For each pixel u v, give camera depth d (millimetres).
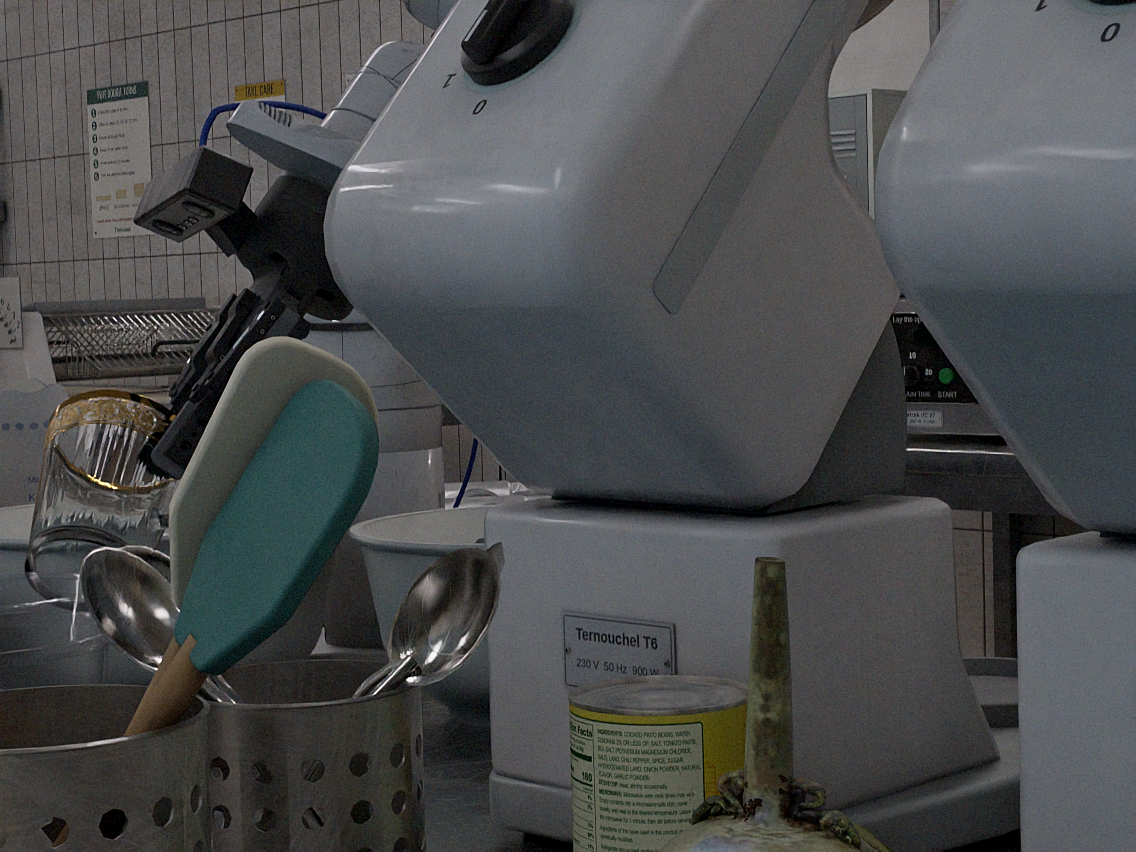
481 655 1265
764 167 908
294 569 679
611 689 898
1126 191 661
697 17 879
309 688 930
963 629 4099
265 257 1150
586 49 885
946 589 997
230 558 705
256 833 835
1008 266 700
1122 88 673
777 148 914
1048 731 816
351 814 931
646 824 841
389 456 1531
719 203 886
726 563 924
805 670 923
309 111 1223
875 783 961
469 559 860
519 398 943
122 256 6008
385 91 1172
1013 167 689
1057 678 812
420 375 975
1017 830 1033
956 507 3322
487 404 963
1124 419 737
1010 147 692
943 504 998
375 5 5180
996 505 3271
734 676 925
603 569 977
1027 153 687
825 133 942
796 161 924
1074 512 803
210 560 712
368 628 1539
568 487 996
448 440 5099
